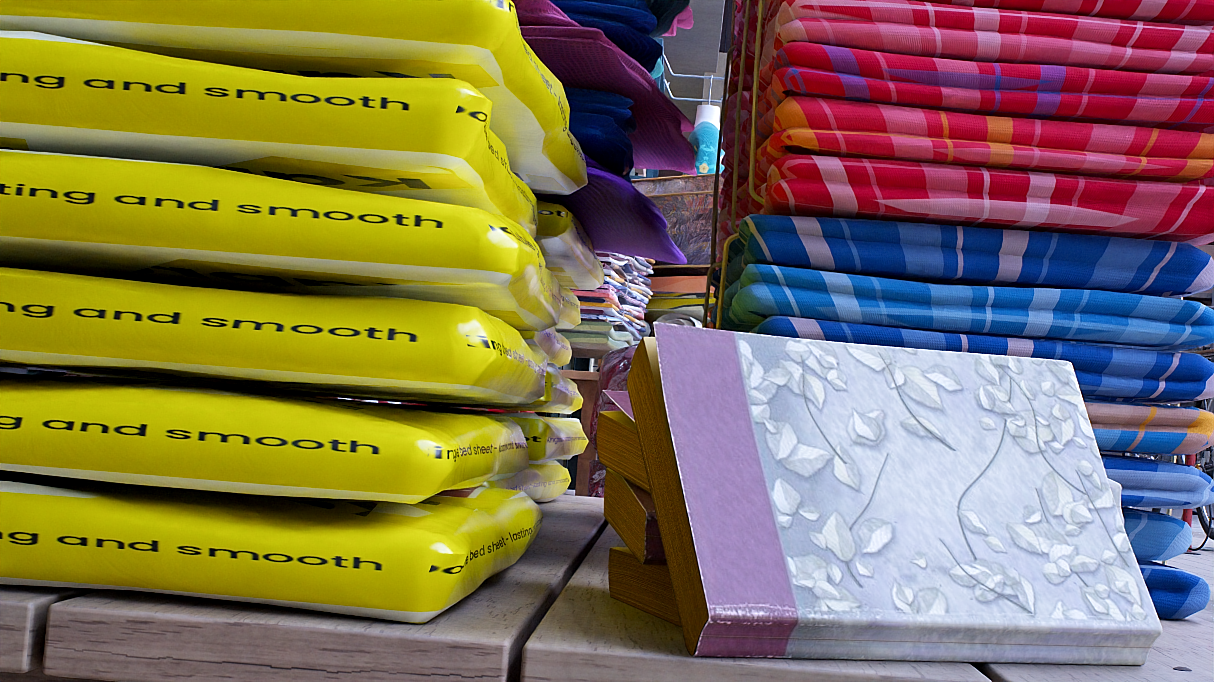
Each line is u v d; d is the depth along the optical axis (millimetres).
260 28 529
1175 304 741
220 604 535
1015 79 734
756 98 807
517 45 562
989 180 732
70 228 523
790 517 523
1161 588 737
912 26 744
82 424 519
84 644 504
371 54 538
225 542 517
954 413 575
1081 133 734
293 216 521
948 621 521
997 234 747
